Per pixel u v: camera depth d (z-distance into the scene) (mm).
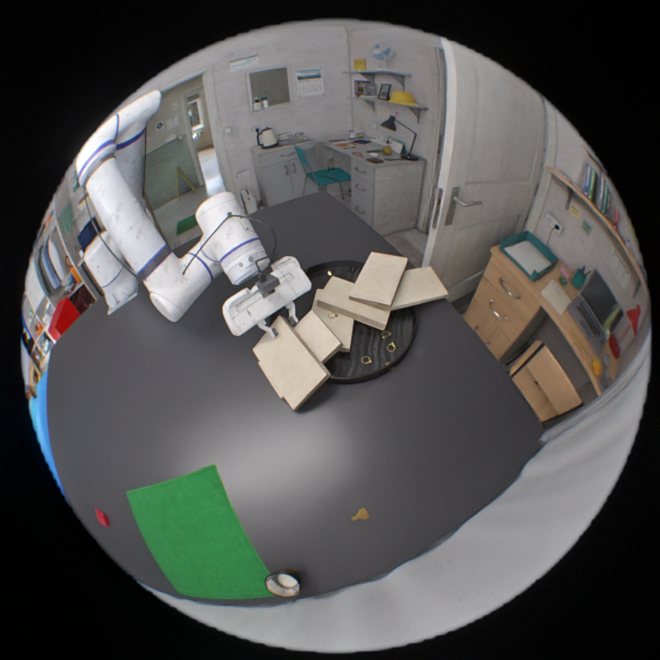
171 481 454
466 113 512
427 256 1074
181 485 451
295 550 385
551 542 103
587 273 853
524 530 192
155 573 258
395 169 1780
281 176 2282
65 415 503
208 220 456
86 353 668
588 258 845
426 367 604
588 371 695
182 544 358
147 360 643
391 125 1482
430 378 587
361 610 201
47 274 1122
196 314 728
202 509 424
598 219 623
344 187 2762
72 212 1185
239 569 343
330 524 420
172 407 564
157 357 648
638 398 98
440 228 934
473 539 294
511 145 682
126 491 411
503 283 1127
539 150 737
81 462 415
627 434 92
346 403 566
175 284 486
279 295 549
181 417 550
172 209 3210
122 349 670
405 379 590
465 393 559
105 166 251
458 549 294
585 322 808
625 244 402
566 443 324
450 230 973
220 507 432
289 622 182
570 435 347
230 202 465
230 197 468
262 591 310
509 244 1106
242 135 1996
